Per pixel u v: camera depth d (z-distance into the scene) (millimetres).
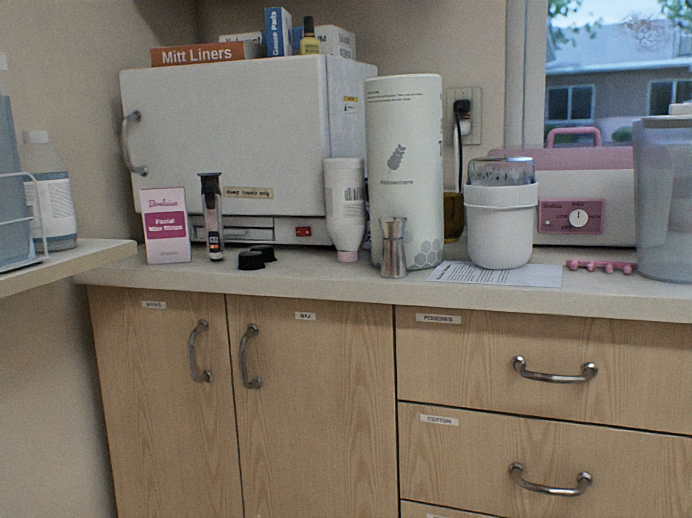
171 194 999
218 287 941
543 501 861
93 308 1071
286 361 957
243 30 1390
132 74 1085
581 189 966
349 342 912
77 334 1105
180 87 1058
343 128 1066
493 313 826
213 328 992
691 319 721
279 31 1033
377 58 1299
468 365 855
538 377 780
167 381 1049
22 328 993
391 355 893
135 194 1140
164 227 1008
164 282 974
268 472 1018
